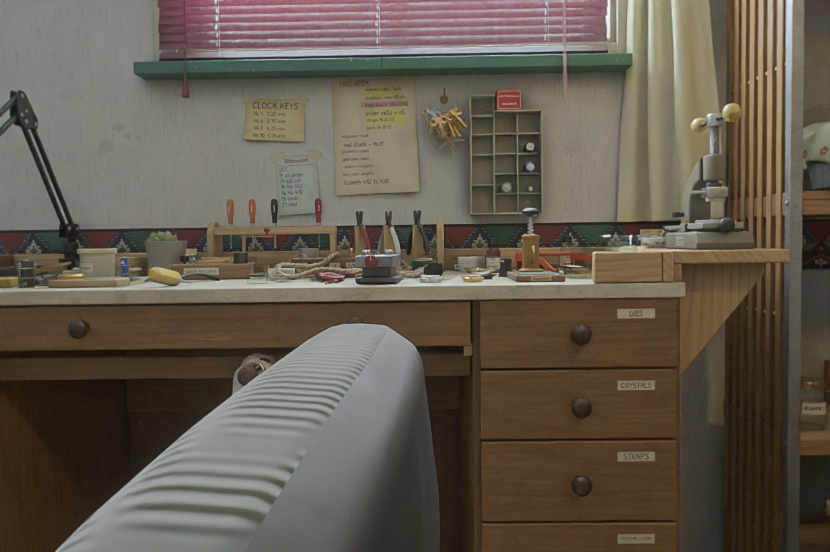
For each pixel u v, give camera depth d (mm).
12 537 1342
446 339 1211
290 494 74
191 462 78
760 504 1558
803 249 1835
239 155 1850
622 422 1210
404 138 1839
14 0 1842
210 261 1484
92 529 67
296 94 1840
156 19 1826
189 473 75
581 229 1842
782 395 1463
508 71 1797
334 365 121
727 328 1711
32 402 1415
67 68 1848
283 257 1829
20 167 1861
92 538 65
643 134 1808
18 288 1271
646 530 1218
